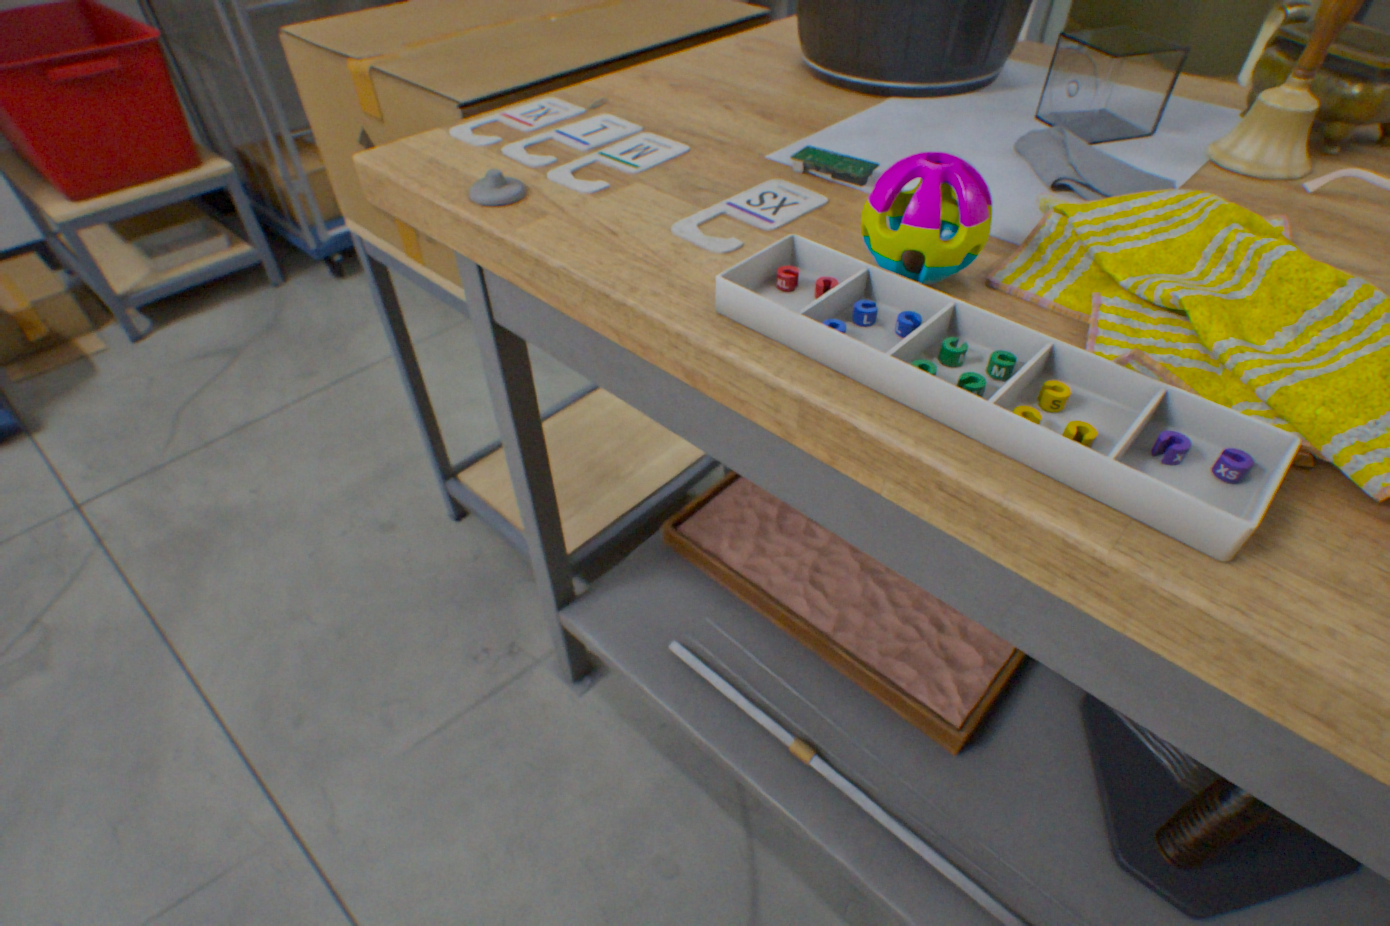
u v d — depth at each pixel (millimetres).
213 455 1704
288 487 1631
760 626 1116
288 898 1051
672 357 499
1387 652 307
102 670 1309
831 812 922
